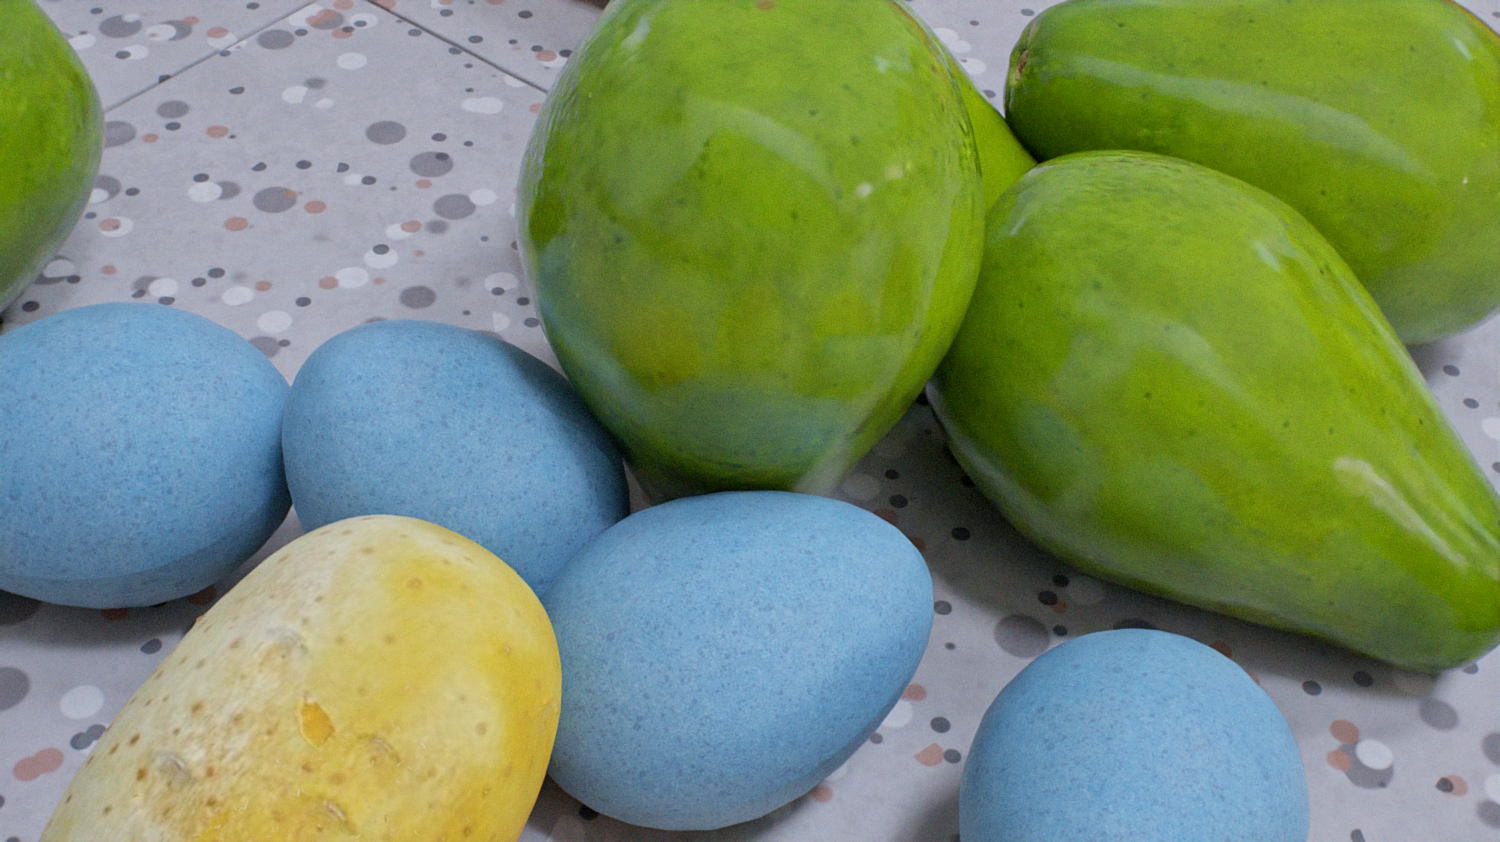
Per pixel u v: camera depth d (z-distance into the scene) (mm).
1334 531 364
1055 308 362
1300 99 417
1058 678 327
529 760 308
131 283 461
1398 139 414
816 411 334
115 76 521
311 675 292
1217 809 305
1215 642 404
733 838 361
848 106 313
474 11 557
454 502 343
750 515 342
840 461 361
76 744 366
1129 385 356
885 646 341
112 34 535
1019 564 416
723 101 310
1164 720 313
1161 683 320
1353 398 361
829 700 334
